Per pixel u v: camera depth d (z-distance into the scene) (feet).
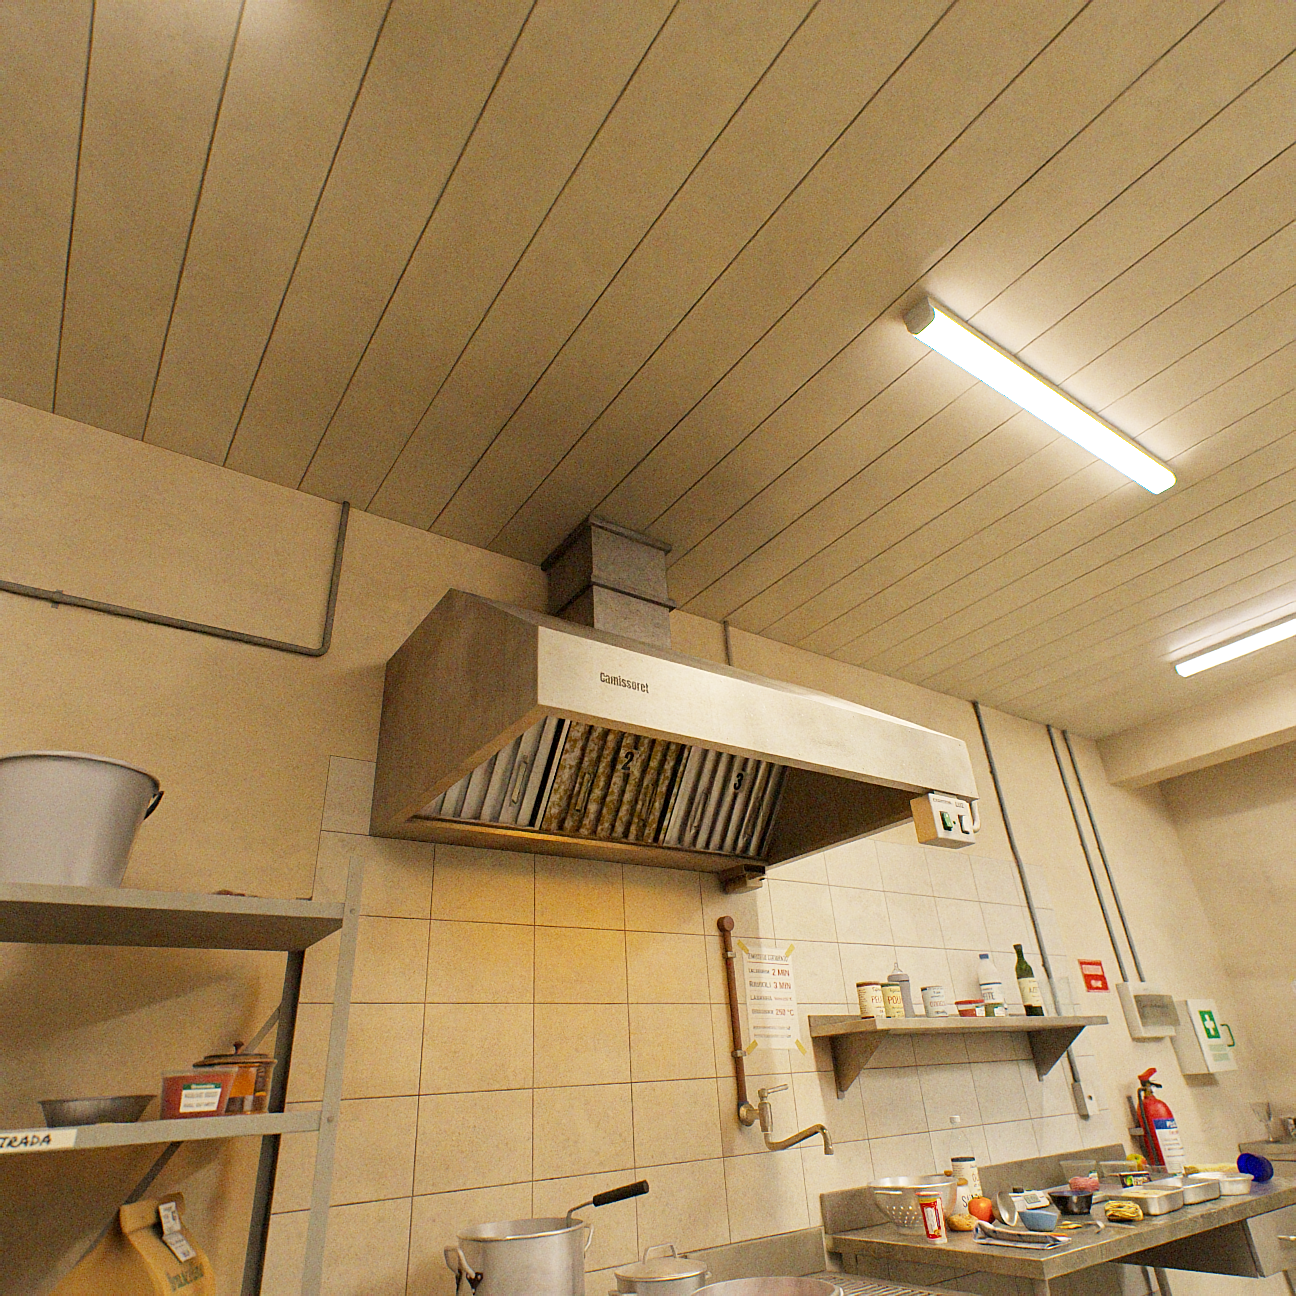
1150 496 8.956
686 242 5.941
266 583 7.461
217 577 7.225
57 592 6.371
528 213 5.675
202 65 4.763
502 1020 7.020
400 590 8.240
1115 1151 10.832
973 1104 9.803
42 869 4.647
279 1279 5.466
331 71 4.830
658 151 5.354
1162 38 4.939
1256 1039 14.239
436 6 4.575
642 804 8.136
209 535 7.342
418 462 7.797
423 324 6.427
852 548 9.493
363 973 6.544
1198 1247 8.379
